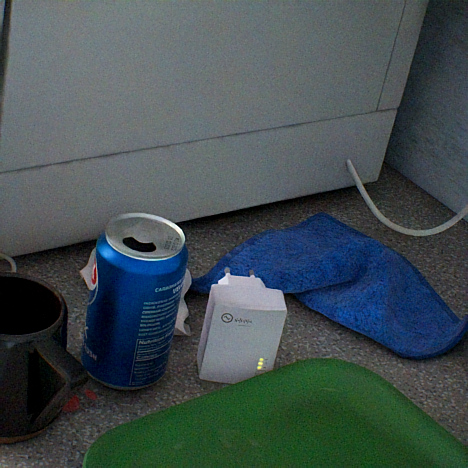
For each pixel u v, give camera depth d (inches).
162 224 33.25
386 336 37.92
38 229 37.89
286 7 39.09
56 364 29.37
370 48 42.51
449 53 45.88
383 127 45.27
